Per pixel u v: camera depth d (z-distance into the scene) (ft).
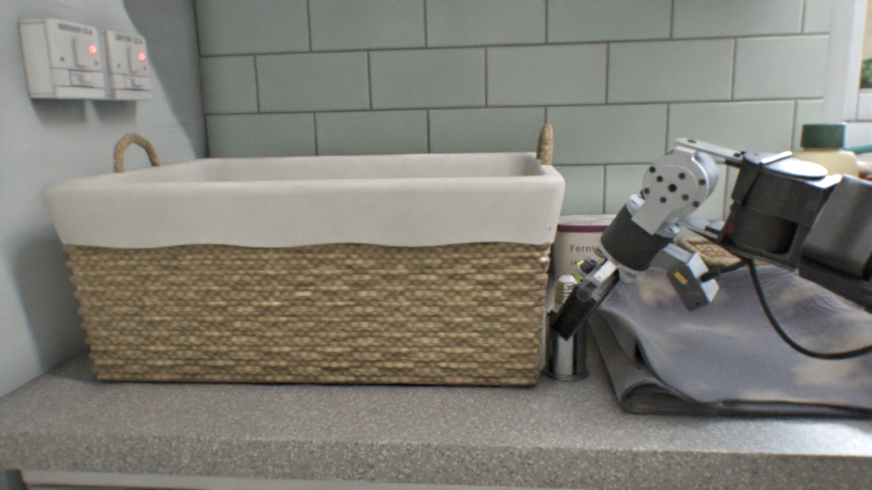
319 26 3.624
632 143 3.582
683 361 2.280
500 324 2.164
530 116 3.608
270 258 2.156
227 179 3.289
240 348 2.272
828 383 2.094
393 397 2.178
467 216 2.039
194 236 2.139
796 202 1.656
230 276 2.196
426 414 2.050
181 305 2.245
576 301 2.134
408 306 2.171
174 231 2.136
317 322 2.215
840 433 1.868
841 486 1.771
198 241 2.145
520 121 3.619
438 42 3.577
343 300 2.186
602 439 1.868
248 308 2.221
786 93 3.450
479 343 2.182
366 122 3.707
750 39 3.414
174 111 3.459
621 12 3.450
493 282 2.117
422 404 2.120
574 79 3.544
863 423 1.923
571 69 3.535
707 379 2.144
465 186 2.009
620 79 3.520
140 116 3.136
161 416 2.082
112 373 2.344
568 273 3.329
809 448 1.791
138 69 2.856
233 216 2.102
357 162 3.226
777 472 1.781
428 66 3.608
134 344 2.299
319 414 2.068
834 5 3.367
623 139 3.582
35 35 2.345
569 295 2.064
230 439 1.932
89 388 2.313
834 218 1.603
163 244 2.157
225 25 3.675
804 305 2.543
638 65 3.496
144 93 2.936
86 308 2.276
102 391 2.285
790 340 1.781
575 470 1.840
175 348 2.289
